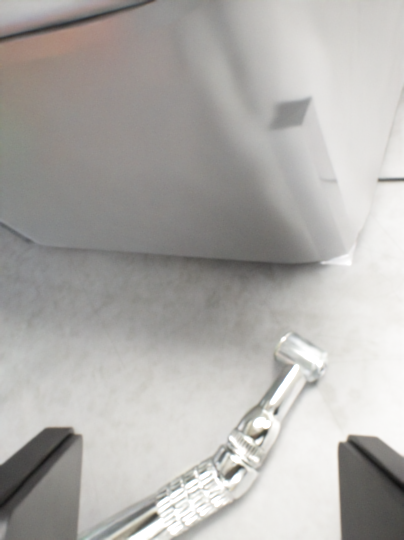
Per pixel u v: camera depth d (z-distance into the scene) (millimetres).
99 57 85
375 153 134
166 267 169
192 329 151
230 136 94
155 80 86
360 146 119
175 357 149
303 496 116
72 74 92
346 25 97
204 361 144
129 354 158
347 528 93
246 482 115
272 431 118
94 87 93
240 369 137
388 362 121
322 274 140
